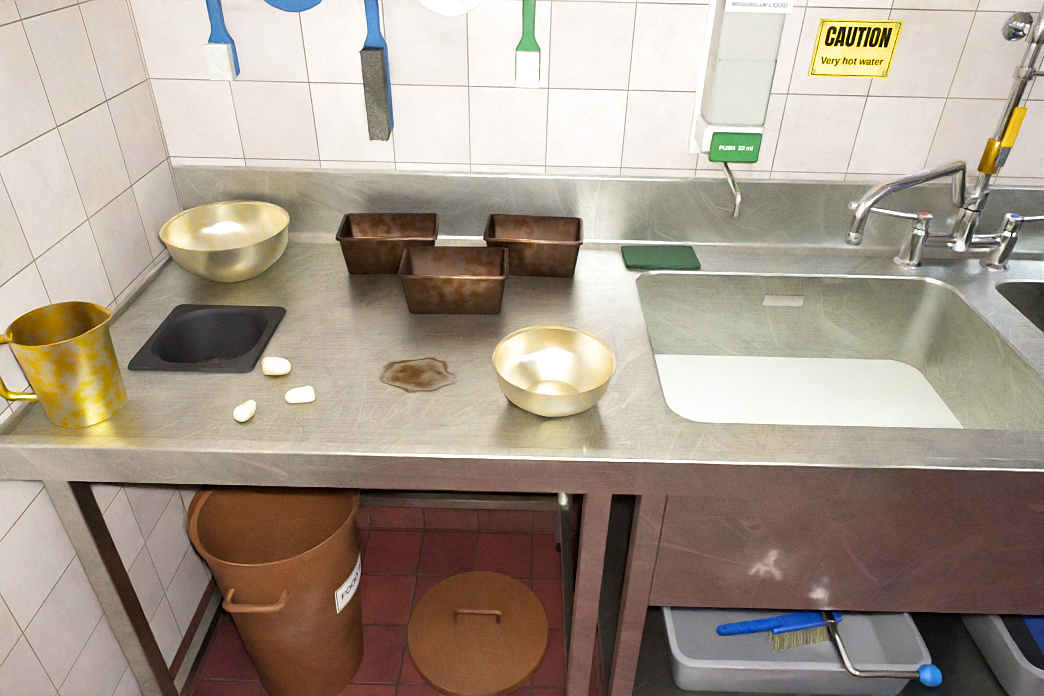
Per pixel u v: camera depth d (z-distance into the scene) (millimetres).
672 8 1290
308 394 1050
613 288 1367
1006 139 1305
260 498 1566
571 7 1291
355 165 1456
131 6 1299
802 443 1002
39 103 1064
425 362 1148
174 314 1244
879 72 1341
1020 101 1293
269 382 1095
